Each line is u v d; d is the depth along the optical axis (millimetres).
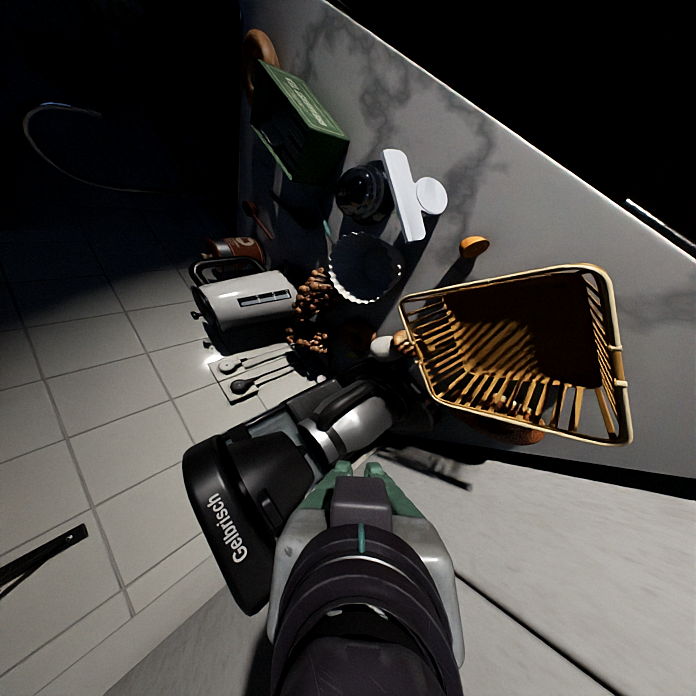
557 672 136
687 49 483
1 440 337
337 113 259
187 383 476
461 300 247
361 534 95
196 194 665
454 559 222
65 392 394
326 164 282
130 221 642
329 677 59
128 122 886
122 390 427
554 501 233
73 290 487
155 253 617
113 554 322
